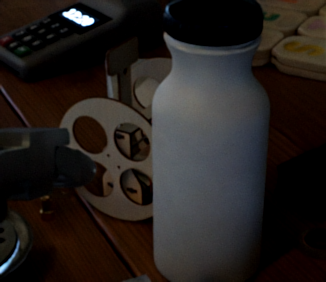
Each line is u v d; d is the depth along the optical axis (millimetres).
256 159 518
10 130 343
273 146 730
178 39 482
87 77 849
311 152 669
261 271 577
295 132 752
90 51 864
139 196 620
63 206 643
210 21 470
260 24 487
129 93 631
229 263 545
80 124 761
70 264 580
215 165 505
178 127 499
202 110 493
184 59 488
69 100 803
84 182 386
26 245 554
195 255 540
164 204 535
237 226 533
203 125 493
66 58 849
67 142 360
